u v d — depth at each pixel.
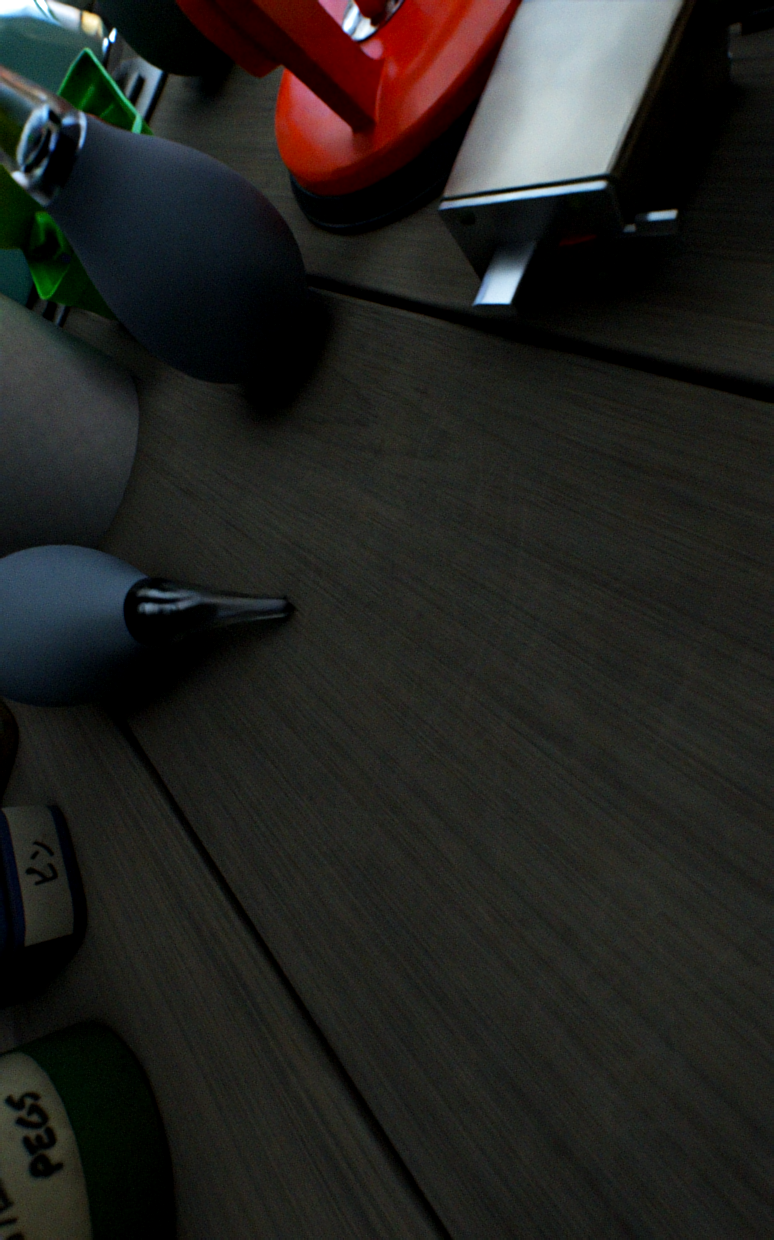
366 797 0.149
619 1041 0.106
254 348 0.173
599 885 0.113
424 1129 0.125
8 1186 0.141
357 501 0.170
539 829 0.121
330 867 0.152
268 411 0.203
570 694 0.123
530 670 0.129
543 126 0.117
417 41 0.156
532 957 0.118
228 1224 0.151
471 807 0.131
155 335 0.166
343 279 0.192
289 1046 0.150
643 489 0.121
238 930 0.168
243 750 0.180
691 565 0.113
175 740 0.202
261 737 0.176
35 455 0.225
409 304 0.175
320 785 0.159
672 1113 0.099
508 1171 0.113
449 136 0.161
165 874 0.192
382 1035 0.135
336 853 0.152
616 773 0.114
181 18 0.242
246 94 0.254
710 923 0.101
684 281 0.124
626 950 0.108
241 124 0.252
